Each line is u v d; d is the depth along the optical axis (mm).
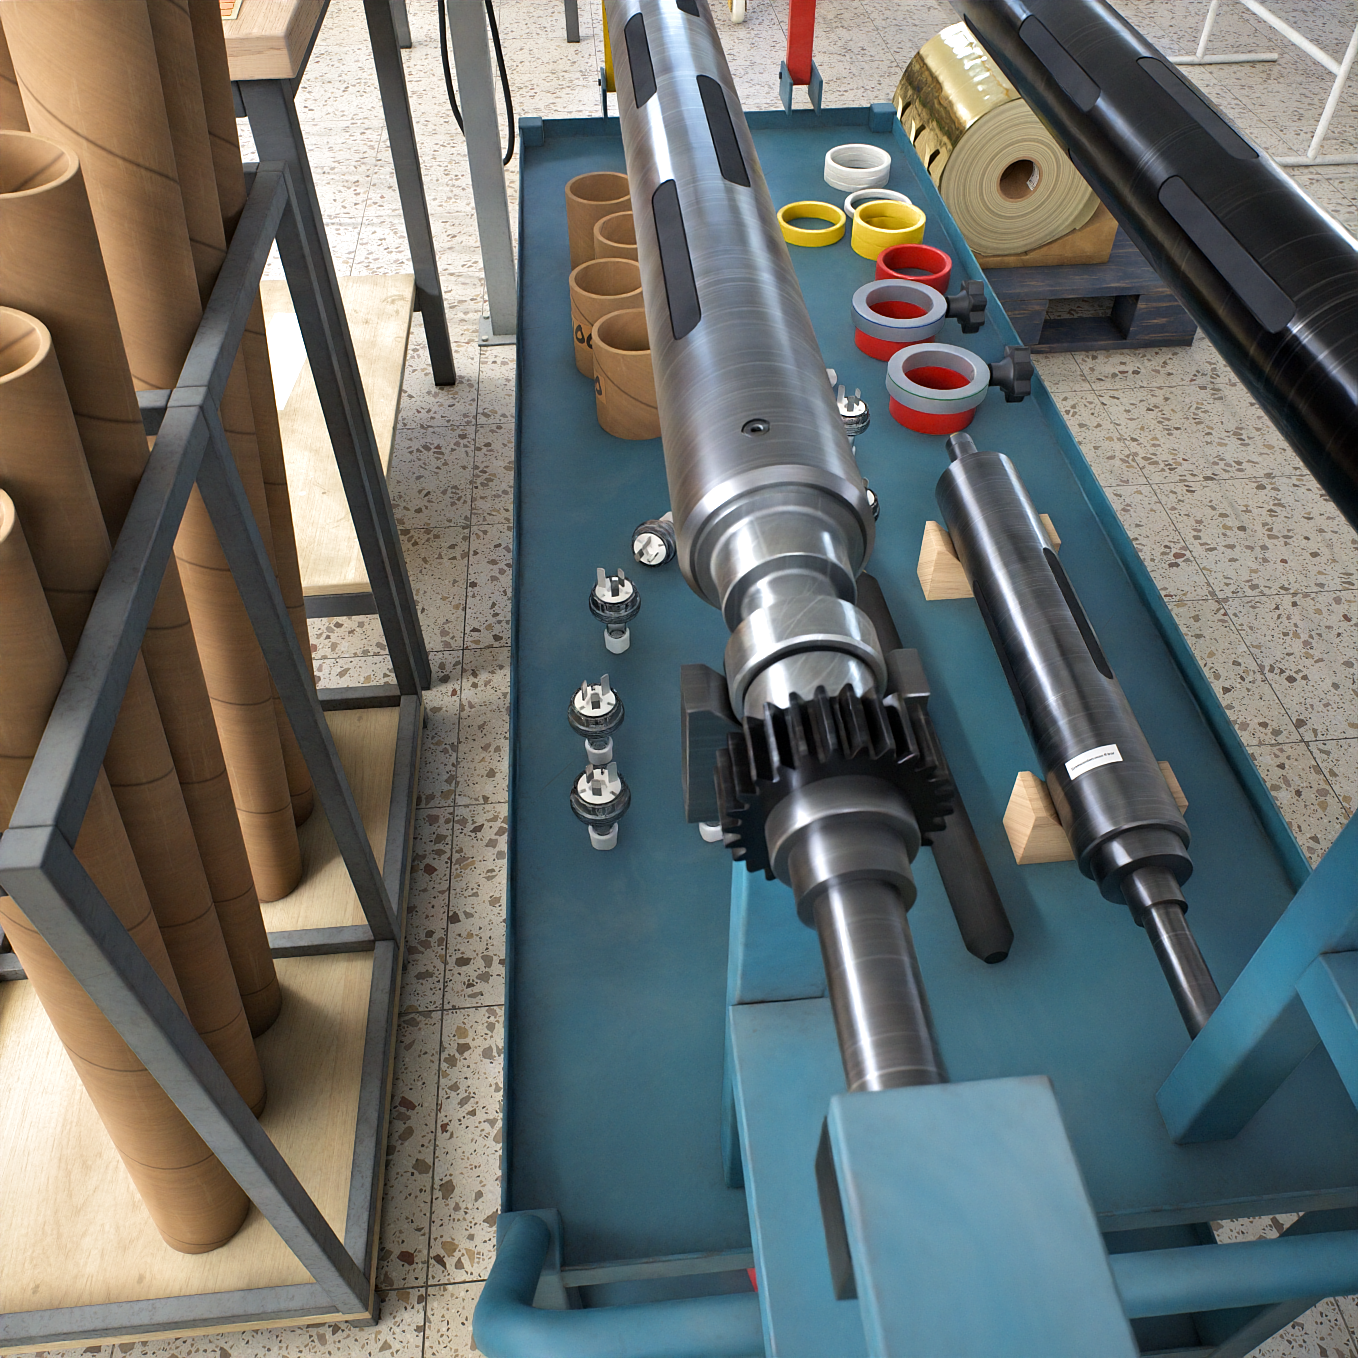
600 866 828
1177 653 959
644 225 569
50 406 601
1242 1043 601
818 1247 437
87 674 629
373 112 3207
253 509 1118
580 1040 737
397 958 1342
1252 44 3556
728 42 3580
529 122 1674
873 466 1154
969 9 854
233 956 1150
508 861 800
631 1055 730
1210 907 803
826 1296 425
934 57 2300
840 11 3776
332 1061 1261
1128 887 734
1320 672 1727
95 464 720
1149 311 2288
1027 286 2238
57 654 619
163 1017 671
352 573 1555
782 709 336
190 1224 1068
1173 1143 691
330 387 1240
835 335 1325
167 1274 1113
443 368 2235
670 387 468
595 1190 673
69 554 654
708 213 533
